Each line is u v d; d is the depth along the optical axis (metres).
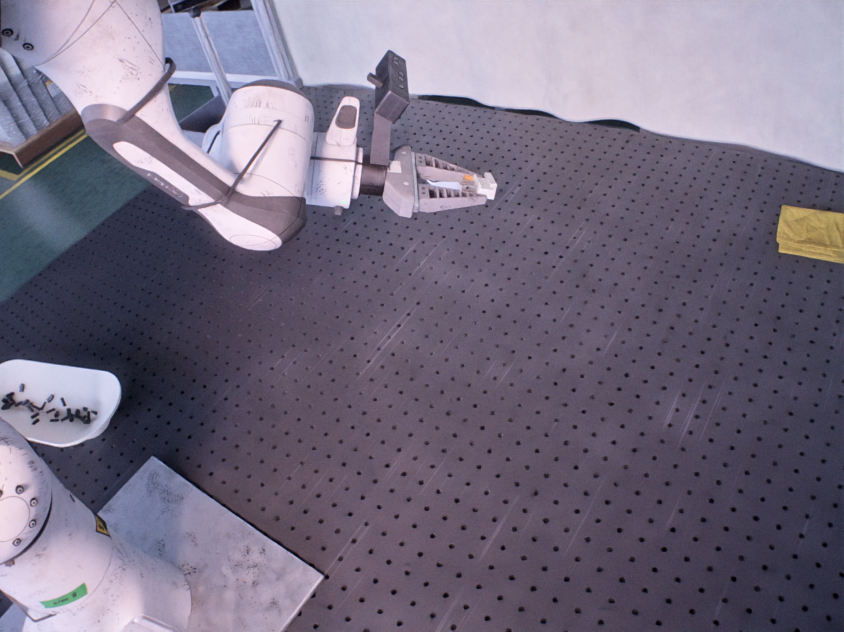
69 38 0.436
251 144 0.628
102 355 1.033
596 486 0.704
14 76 3.631
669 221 0.997
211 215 0.614
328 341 0.953
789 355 0.771
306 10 1.498
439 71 1.415
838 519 0.610
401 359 0.899
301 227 0.665
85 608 0.555
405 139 1.341
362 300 1.003
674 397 0.765
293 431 0.844
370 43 1.450
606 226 1.018
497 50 1.269
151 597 0.621
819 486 0.642
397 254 1.068
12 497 0.396
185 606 0.669
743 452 0.693
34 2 0.401
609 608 0.604
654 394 0.775
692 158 1.107
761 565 0.599
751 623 0.561
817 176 1.009
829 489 0.636
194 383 0.944
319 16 1.499
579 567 0.641
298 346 0.957
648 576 0.619
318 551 0.712
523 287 0.955
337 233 1.144
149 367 0.988
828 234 0.901
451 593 0.649
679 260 0.931
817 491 0.638
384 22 1.385
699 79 1.064
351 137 0.747
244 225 0.622
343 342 0.945
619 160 1.142
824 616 0.546
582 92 1.219
